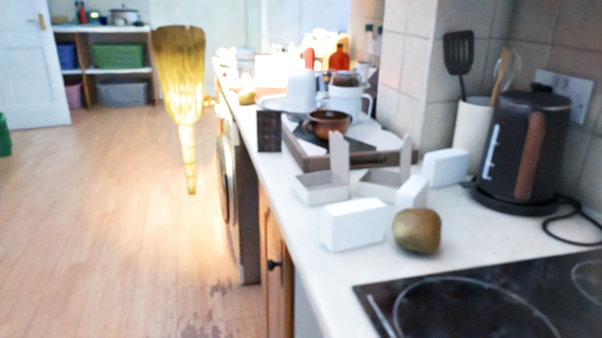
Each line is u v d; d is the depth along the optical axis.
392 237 0.782
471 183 0.909
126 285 2.080
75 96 5.016
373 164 1.083
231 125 1.765
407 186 0.809
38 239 2.450
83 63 4.879
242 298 2.001
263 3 4.318
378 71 1.432
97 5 5.069
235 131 1.777
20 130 4.285
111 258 2.285
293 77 1.250
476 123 1.004
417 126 1.122
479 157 1.029
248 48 2.081
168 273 2.170
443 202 0.916
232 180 1.938
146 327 1.825
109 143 3.971
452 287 0.642
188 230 2.559
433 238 0.699
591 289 0.645
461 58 1.063
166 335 1.784
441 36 1.028
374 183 0.995
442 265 0.704
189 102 2.741
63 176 3.265
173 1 5.254
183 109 2.747
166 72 2.658
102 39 5.220
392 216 0.855
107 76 5.387
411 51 1.121
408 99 1.157
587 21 0.857
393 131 1.259
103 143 3.968
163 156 3.684
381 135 1.202
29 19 4.026
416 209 0.739
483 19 1.039
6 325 1.832
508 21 1.057
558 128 0.811
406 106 1.170
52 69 4.228
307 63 1.946
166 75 2.666
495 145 0.867
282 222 0.839
